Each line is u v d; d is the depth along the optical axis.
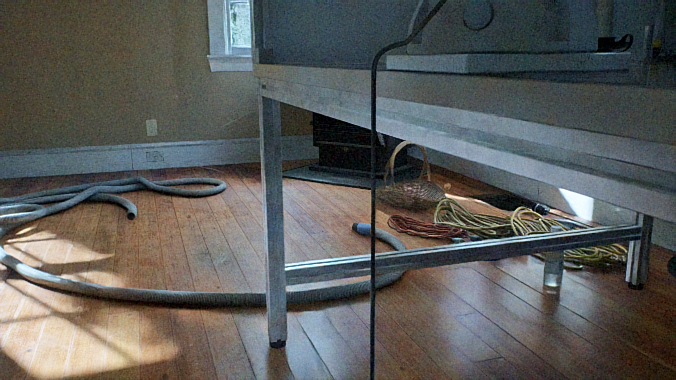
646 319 1.771
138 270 2.219
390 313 1.829
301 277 1.598
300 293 1.895
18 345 1.648
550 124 0.417
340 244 2.500
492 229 2.669
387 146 3.711
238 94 4.311
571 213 2.936
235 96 4.308
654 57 1.750
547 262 2.017
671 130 0.321
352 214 2.968
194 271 2.202
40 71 3.879
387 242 2.480
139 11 3.987
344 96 0.863
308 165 4.232
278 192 1.522
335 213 2.991
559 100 0.405
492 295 1.958
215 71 4.212
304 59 1.525
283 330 1.610
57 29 3.857
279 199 1.526
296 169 4.091
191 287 2.050
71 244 2.535
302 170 4.053
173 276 2.155
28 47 3.828
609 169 0.394
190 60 4.157
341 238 2.582
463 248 1.736
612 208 2.673
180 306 1.895
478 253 1.767
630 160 0.363
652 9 1.828
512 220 2.629
